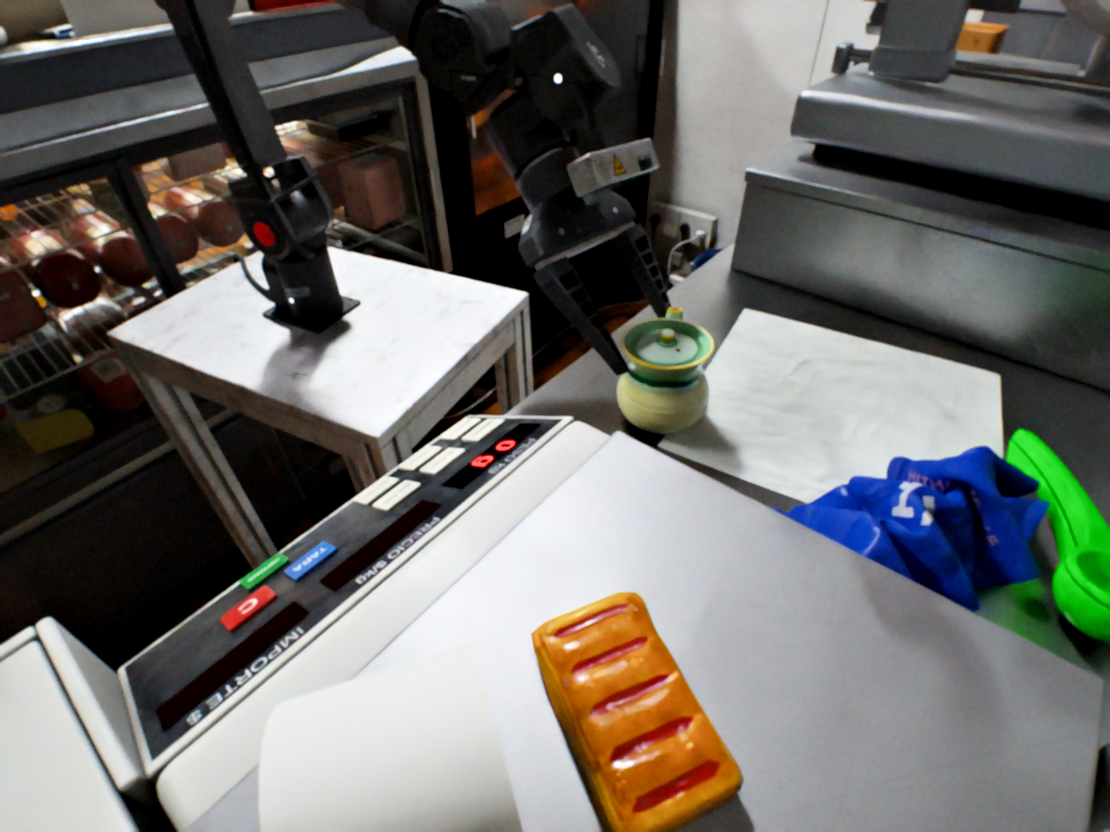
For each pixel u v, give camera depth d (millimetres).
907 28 634
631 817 169
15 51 811
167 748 227
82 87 871
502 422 412
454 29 424
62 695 239
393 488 386
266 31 1042
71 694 238
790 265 698
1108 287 506
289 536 1549
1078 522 382
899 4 627
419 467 401
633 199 2259
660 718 190
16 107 820
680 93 2070
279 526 1574
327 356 651
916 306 627
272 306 731
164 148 1011
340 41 1155
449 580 279
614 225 511
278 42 1066
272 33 1051
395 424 566
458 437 423
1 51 824
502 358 791
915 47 638
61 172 897
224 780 213
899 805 185
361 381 614
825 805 186
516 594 250
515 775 196
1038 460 441
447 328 690
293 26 1074
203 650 289
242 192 589
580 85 426
